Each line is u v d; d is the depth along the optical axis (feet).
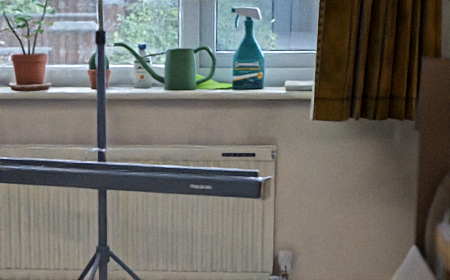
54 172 13.124
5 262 14.777
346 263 14.542
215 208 14.383
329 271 14.584
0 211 14.650
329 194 14.395
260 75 14.168
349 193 14.368
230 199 14.329
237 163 14.247
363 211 14.394
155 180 12.673
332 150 14.286
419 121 9.253
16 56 14.272
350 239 14.479
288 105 14.233
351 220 14.431
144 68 14.269
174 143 14.463
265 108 14.267
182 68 14.092
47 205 14.588
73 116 14.523
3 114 14.607
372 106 13.539
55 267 14.735
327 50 13.507
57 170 13.114
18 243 14.721
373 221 14.406
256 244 14.420
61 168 13.128
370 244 14.466
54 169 13.134
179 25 14.641
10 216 14.650
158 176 12.659
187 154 14.263
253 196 12.289
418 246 9.002
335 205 14.414
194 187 12.515
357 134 14.218
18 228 14.683
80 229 14.592
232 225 14.394
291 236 14.545
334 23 13.414
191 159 14.271
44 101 14.523
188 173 12.592
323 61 13.553
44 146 14.445
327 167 14.333
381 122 14.161
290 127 14.282
